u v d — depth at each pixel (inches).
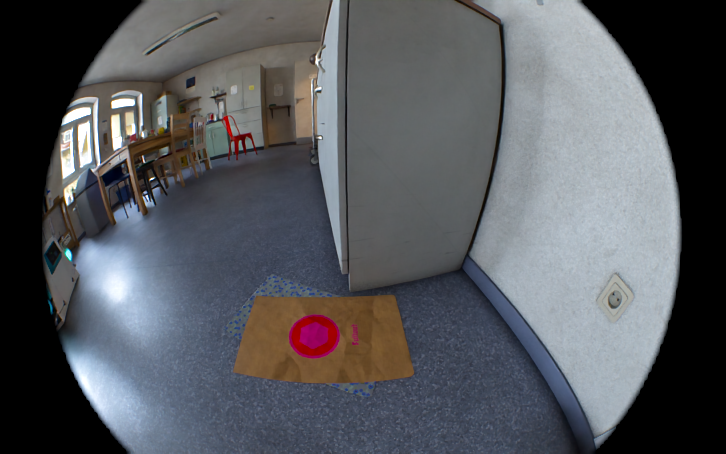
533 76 9.50
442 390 12.83
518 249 17.05
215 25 46.38
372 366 15.36
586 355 6.61
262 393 12.07
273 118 148.26
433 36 10.09
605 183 6.20
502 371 13.08
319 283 24.46
